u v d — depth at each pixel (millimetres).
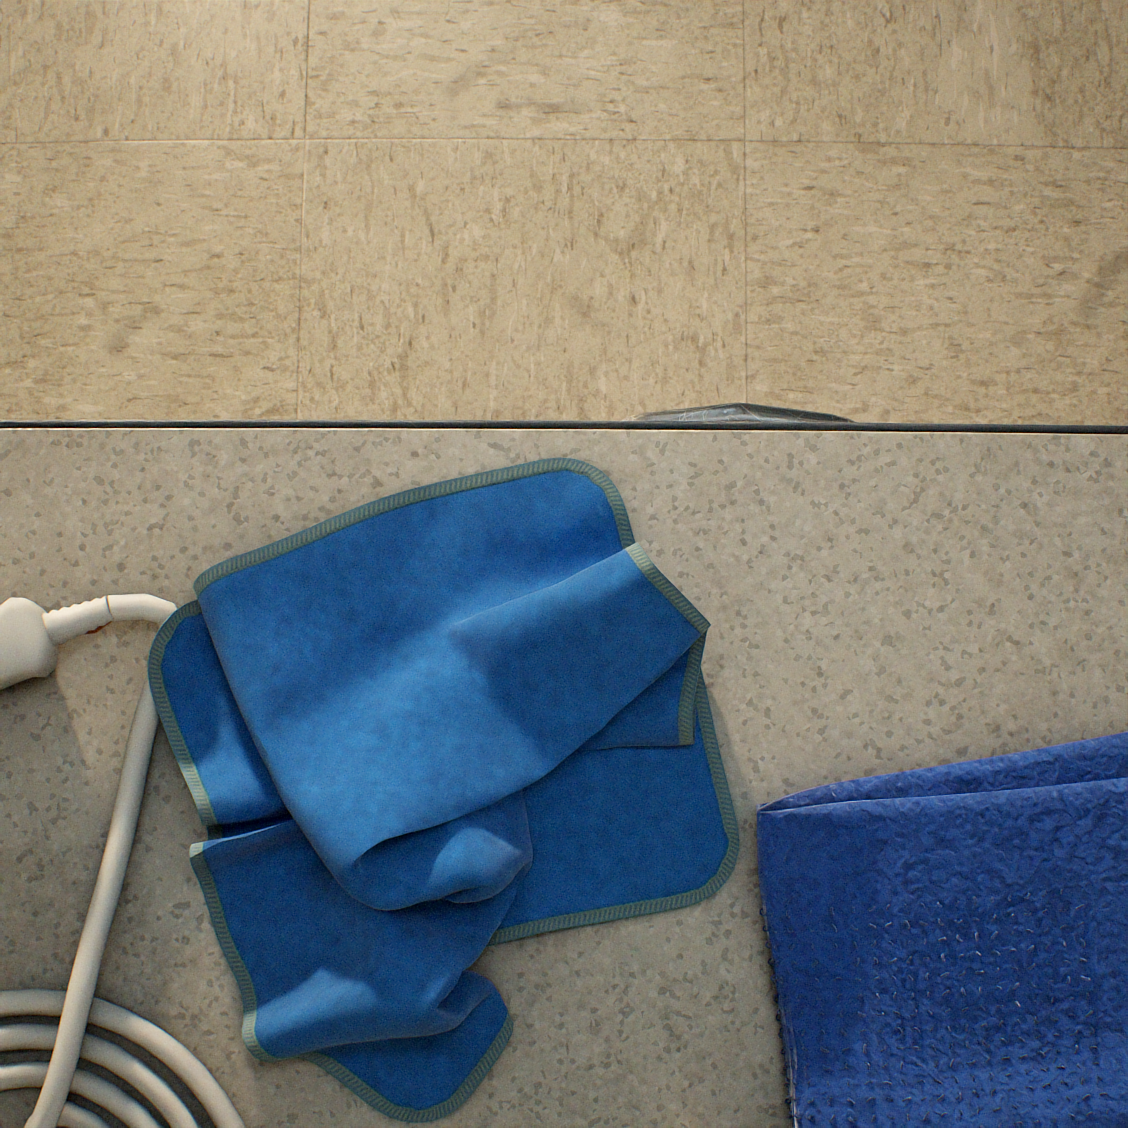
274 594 752
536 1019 751
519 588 764
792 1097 738
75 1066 733
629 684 741
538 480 769
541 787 758
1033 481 771
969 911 743
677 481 771
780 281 1697
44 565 767
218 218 1703
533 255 1699
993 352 1691
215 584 747
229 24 1720
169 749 760
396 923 726
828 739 761
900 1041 737
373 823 718
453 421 774
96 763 760
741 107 1712
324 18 1720
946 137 1710
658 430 773
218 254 1700
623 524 766
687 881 754
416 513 768
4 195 1705
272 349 1692
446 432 772
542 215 1703
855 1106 730
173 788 759
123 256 1700
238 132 1710
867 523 769
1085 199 1705
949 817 745
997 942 743
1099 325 1694
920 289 1697
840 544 768
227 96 1714
